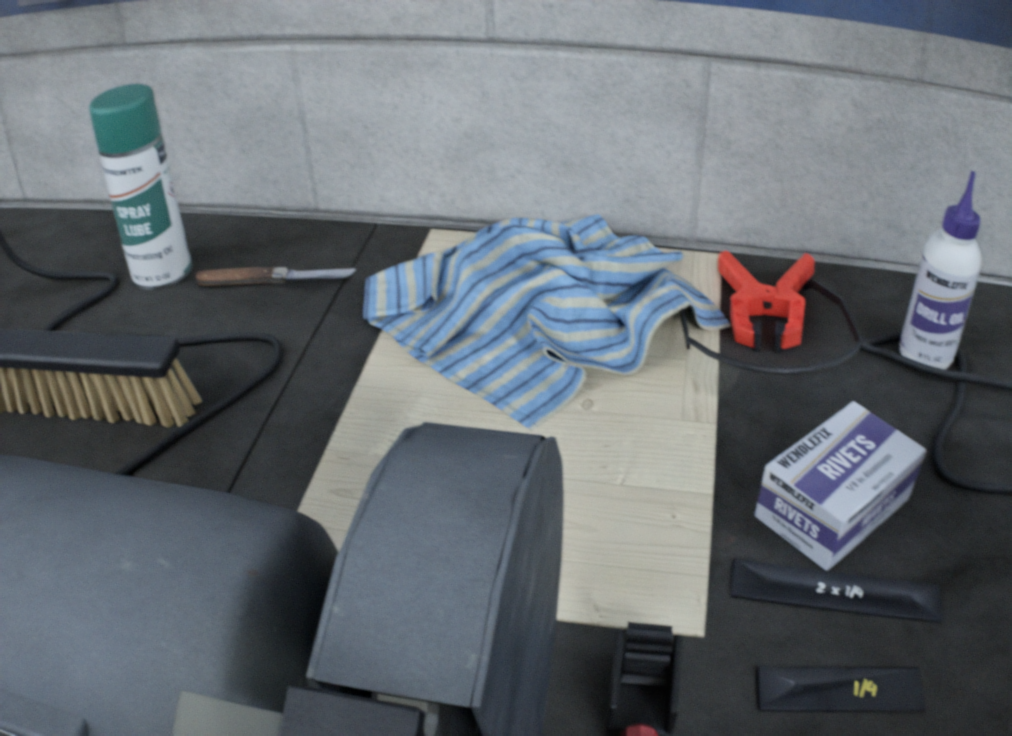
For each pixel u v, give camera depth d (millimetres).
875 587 622
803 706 554
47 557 349
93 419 775
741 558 652
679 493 697
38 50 956
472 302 833
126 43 937
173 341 746
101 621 333
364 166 991
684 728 550
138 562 348
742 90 862
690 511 683
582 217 984
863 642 591
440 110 934
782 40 822
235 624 336
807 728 545
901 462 645
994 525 662
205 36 920
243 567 351
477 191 987
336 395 794
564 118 916
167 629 332
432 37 885
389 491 323
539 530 372
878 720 544
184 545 356
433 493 322
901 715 545
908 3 771
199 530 364
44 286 938
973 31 771
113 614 335
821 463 647
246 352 841
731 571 643
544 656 451
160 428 765
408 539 304
